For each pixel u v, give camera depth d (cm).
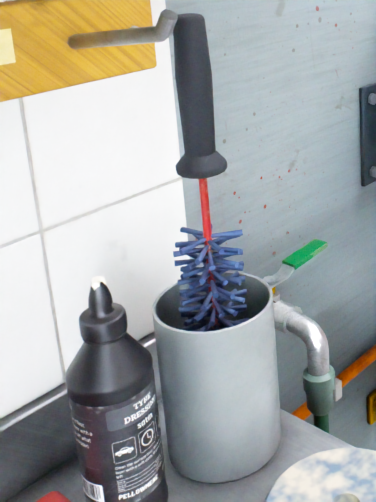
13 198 58.4
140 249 69.6
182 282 61.6
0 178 57.2
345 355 102.7
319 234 93.4
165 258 72.3
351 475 59.7
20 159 58.4
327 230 94.7
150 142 68.6
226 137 77.4
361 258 102.3
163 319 64.7
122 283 68.4
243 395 61.0
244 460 62.7
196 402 60.2
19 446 61.0
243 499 60.9
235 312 61.8
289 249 88.9
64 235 62.6
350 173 97.0
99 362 54.0
